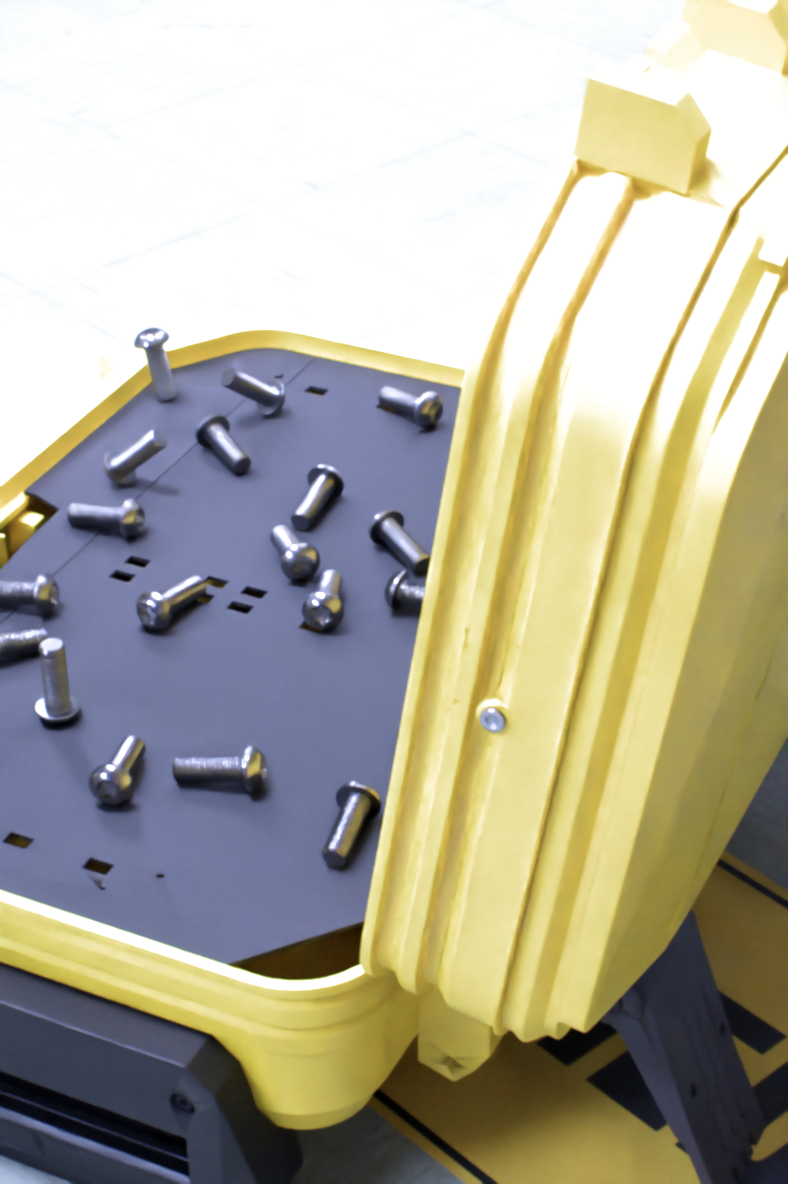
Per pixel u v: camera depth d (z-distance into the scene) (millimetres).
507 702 829
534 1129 1087
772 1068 1119
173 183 1985
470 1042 1033
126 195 1965
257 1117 1004
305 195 1962
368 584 1226
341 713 1133
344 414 1376
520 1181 1061
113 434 1358
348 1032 978
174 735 1119
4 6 2358
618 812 833
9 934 1013
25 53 2246
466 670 829
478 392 771
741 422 746
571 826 844
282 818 1067
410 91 2155
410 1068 1121
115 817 1067
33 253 1873
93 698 1144
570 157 777
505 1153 1075
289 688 1150
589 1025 902
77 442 1354
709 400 748
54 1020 998
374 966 935
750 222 762
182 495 1301
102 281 1830
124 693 1147
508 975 897
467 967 903
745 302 755
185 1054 981
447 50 2243
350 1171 1067
